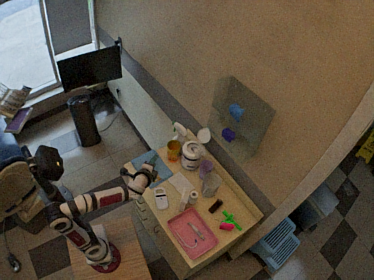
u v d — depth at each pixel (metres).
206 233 1.130
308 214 1.882
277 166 0.938
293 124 0.774
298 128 0.760
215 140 1.280
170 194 1.254
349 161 2.704
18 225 1.769
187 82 1.268
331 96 0.586
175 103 1.494
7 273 1.445
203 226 1.151
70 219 0.627
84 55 1.551
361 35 0.401
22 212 1.646
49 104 2.563
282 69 0.707
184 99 1.379
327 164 0.694
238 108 0.903
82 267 0.999
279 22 0.616
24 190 1.454
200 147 1.238
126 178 2.251
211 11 0.844
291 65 0.667
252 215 1.214
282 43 0.652
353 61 0.465
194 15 0.945
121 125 2.683
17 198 1.424
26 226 1.762
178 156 1.364
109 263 0.993
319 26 0.503
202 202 1.241
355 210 2.212
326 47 0.521
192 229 1.138
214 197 1.266
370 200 2.315
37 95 2.490
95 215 1.974
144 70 1.694
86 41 2.469
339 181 2.466
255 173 1.091
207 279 1.722
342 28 0.442
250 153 1.064
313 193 1.807
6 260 1.521
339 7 0.411
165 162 1.381
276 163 0.936
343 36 0.453
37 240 1.724
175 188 1.279
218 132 1.222
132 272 1.024
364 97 0.479
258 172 1.068
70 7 1.979
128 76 2.071
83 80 1.723
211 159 1.357
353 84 0.499
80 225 0.852
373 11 0.328
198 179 1.329
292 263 1.828
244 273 1.767
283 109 0.786
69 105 1.958
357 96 0.503
